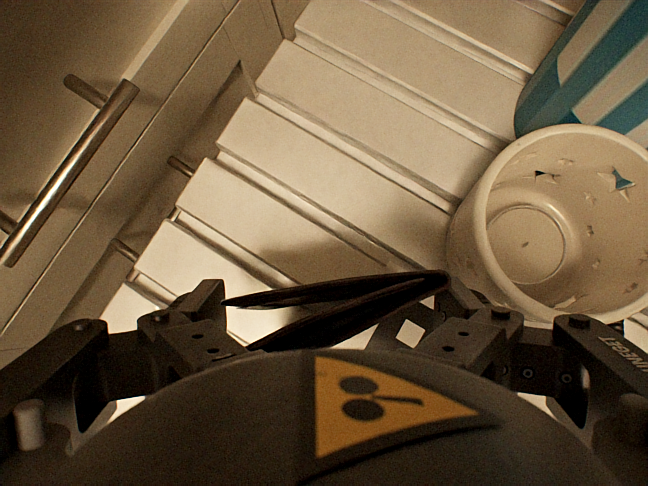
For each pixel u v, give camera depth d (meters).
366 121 0.264
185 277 0.260
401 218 0.255
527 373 0.122
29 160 0.324
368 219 0.257
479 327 0.106
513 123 0.258
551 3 0.266
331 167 0.262
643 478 0.076
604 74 0.167
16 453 0.084
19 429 0.084
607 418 0.092
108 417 0.123
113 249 0.483
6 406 0.085
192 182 0.267
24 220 0.288
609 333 0.114
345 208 0.258
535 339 0.124
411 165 0.259
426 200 0.257
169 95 0.409
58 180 0.290
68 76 0.300
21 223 0.288
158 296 0.272
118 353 0.121
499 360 0.107
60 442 0.087
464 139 0.258
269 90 0.272
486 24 0.267
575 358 0.111
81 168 0.295
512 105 0.259
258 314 0.254
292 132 0.267
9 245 0.286
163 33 0.357
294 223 0.260
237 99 0.530
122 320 0.260
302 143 0.265
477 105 0.261
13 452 0.084
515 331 0.118
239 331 0.254
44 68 0.294
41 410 0.085
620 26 0.151
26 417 0.083
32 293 0.396
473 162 0.256
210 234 0.275
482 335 0.102
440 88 0.264
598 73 0.170
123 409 0.253
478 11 0.268
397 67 0.267
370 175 0.260
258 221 0.261
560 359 0.120
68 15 0.287
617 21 0.152
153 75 0.373
